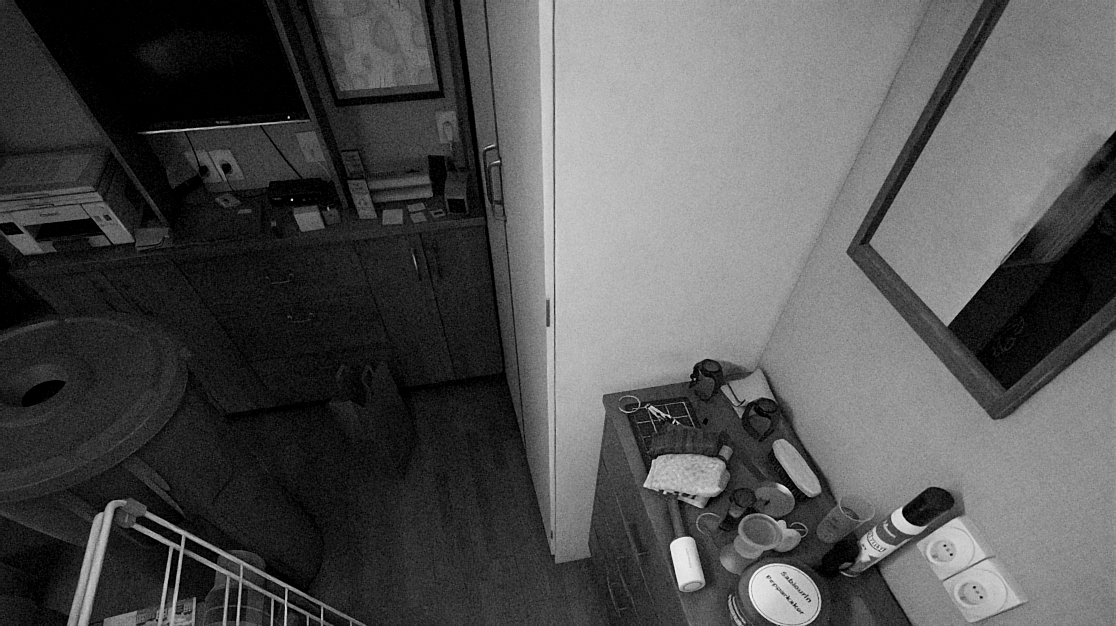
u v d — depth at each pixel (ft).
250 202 5.343
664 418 3.256
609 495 3.957
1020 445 1.912
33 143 4.788
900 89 2.098
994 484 2.043
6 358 3.570
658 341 3.155
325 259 5.313
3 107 4.532
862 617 2.599
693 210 2.437
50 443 3.185
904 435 2.432
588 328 2.944
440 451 6.859
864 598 2.659
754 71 1.981
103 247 4.924
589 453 4.092
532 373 3.985
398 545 6.126
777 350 3.292
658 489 2.979
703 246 2.624
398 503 6.432
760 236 2.644
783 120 2.163
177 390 3.501
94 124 4.240
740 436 3.215
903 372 2.365
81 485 3.236
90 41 4.110
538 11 1.709
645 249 2.568
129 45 4.169
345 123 5.160
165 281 5.165
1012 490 1.976
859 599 2.649
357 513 6.355
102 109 4.323
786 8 1.828
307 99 4.390
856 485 2.824
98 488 3.318
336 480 6.610
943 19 1.877
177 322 5.577
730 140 2.189
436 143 5.483
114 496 3.429
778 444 3.017
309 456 6.808
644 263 2.639
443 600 5.769
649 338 3.116
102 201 4.583
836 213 2.570
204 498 3.987
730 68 1.955
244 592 3.532
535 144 2.179
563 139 2.049
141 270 5.024
